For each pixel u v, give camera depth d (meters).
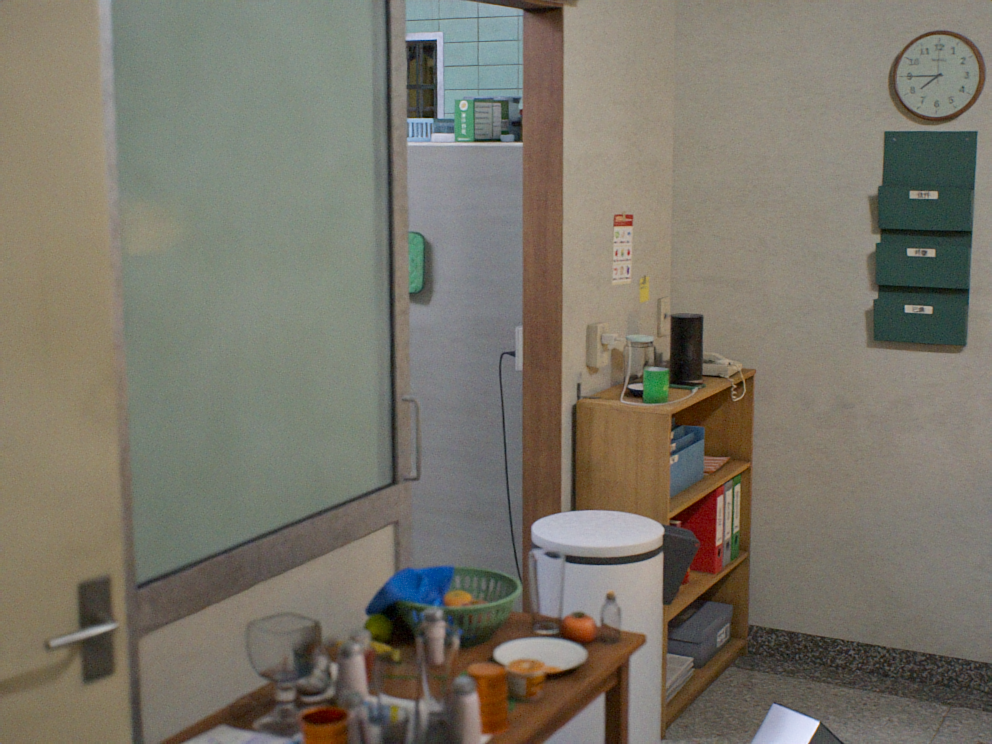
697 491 4.278
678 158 4.669
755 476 4.703
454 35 4.980
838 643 4.652
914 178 4.328
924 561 4.485
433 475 4.435
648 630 3.714
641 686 3.721
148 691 2.533
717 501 4.436
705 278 4.685
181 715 2.618
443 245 4.302
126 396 2.409
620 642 2.849
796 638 4.716
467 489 4.386
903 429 4.457
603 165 4.193
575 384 4.132
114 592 2.114
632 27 4.307
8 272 1.933
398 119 3.097
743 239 4.607
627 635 2.889
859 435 4.523
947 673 4.501
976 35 4.193
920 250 4.296
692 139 4.637
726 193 4.611
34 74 1.931
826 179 4.456
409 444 3.239
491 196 4.203
